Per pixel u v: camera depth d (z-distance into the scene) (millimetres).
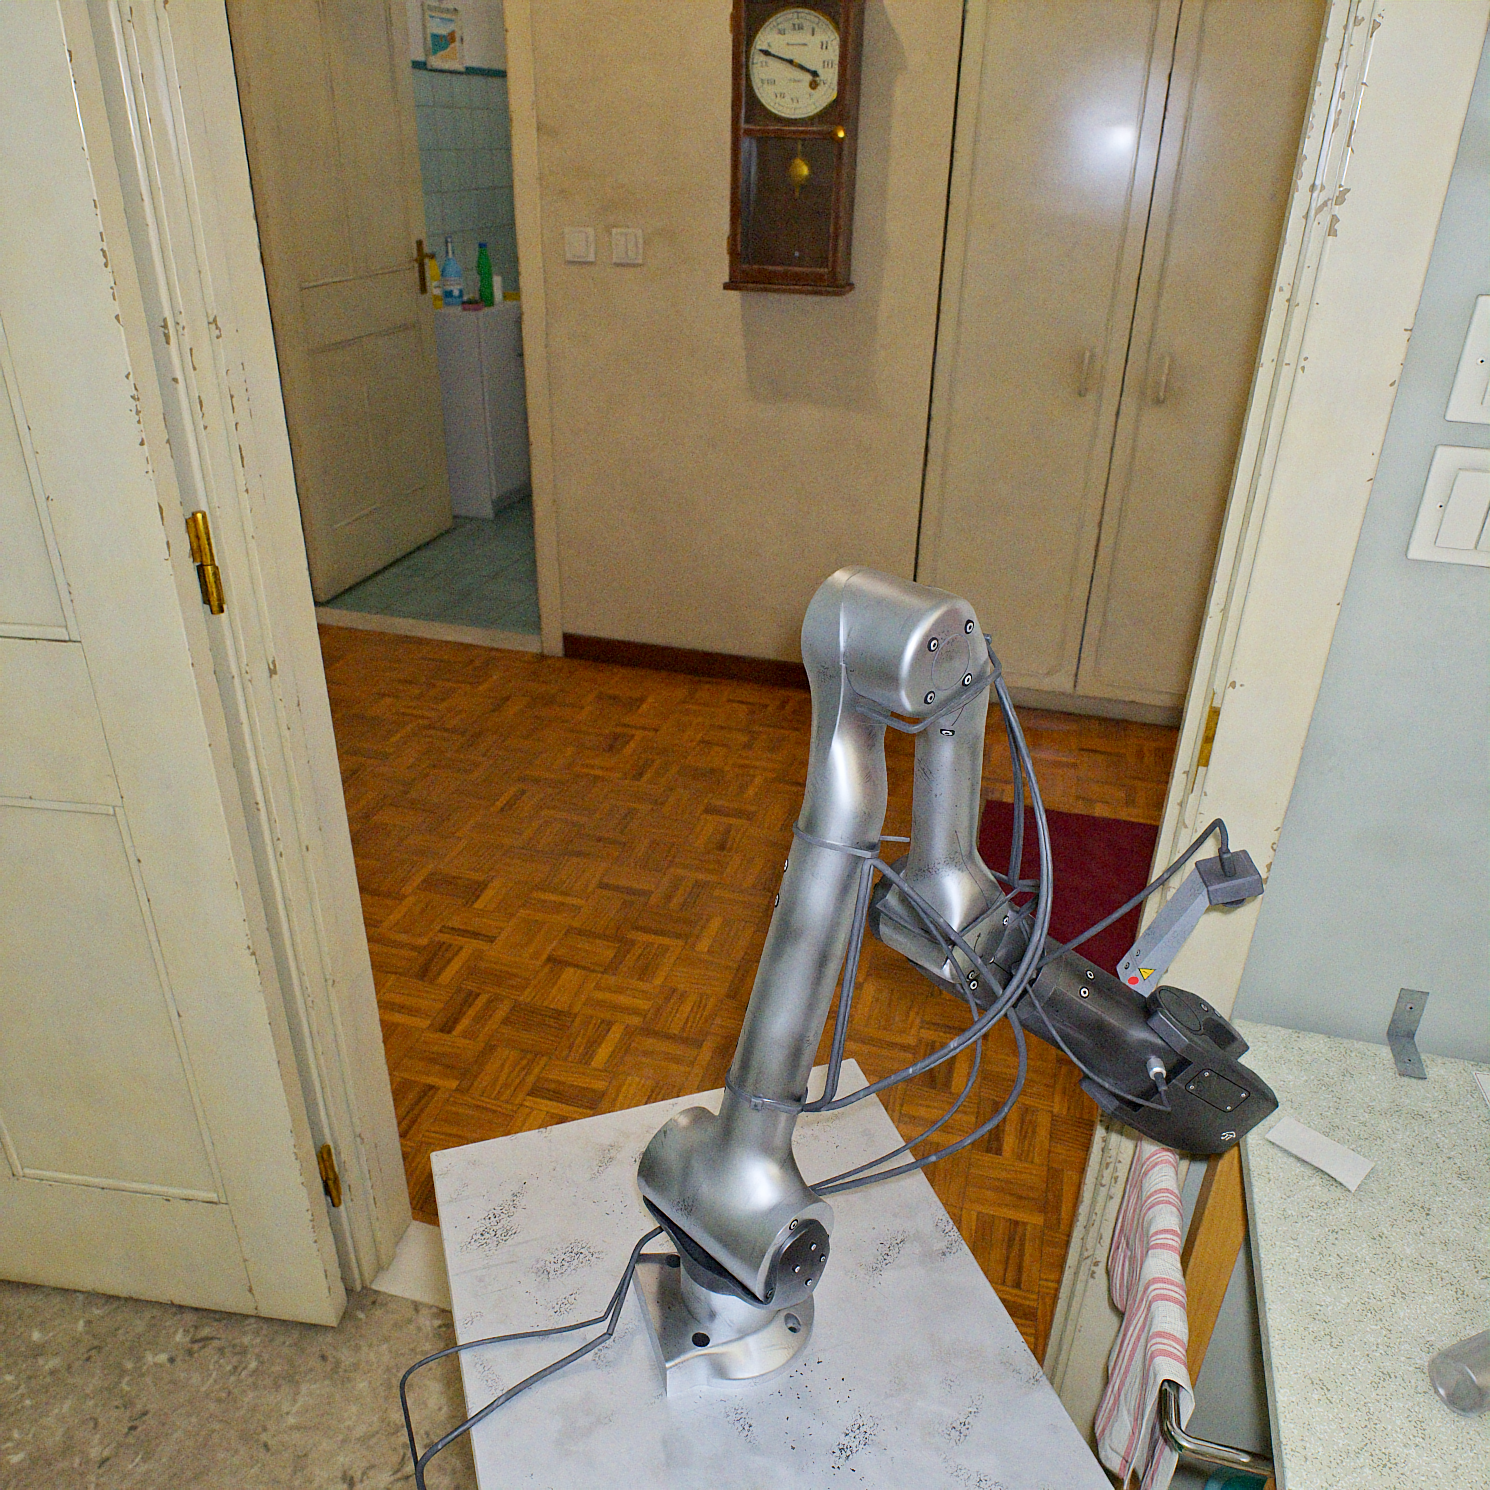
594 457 3265
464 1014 2129
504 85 4933
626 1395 706
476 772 2927
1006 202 2718
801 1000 651
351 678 3409
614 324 3084
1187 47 2488
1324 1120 924
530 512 4906
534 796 2828
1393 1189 863
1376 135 729
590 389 3181
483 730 3131
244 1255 1509
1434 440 806
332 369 3787
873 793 630
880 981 2235
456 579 4167
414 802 2792
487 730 3131
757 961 2282
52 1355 1515
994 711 3291
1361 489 822
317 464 3775
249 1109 1381
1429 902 954
